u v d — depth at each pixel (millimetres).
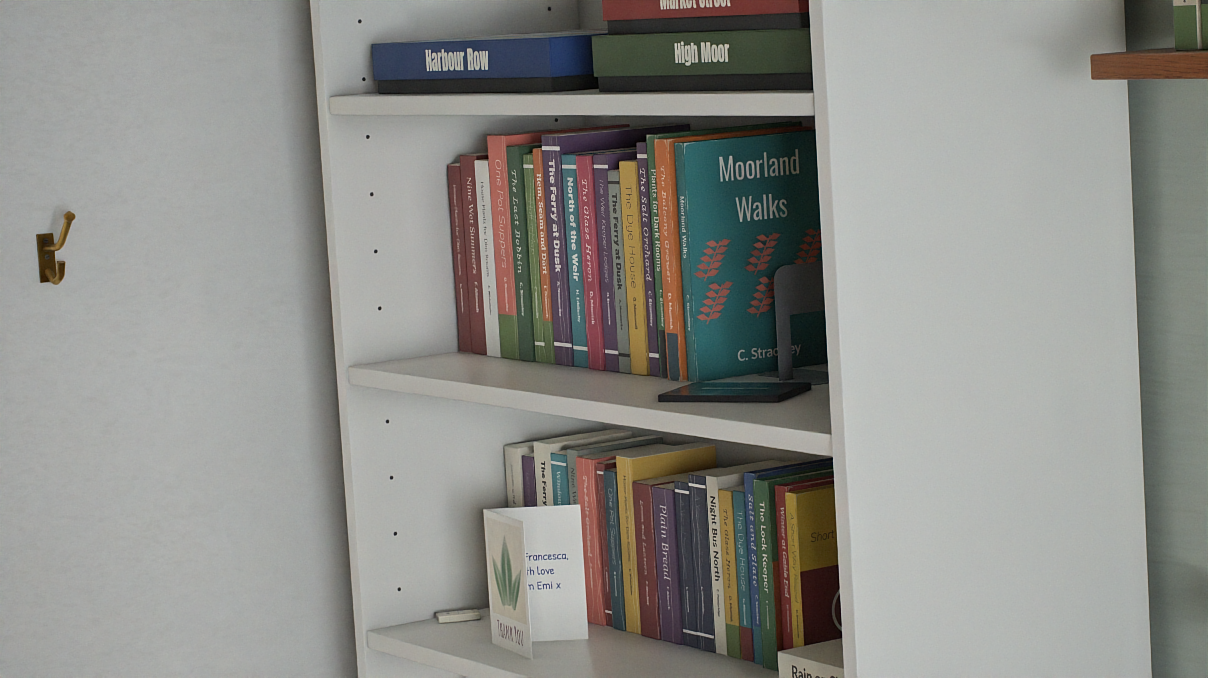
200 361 3520
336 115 3416
